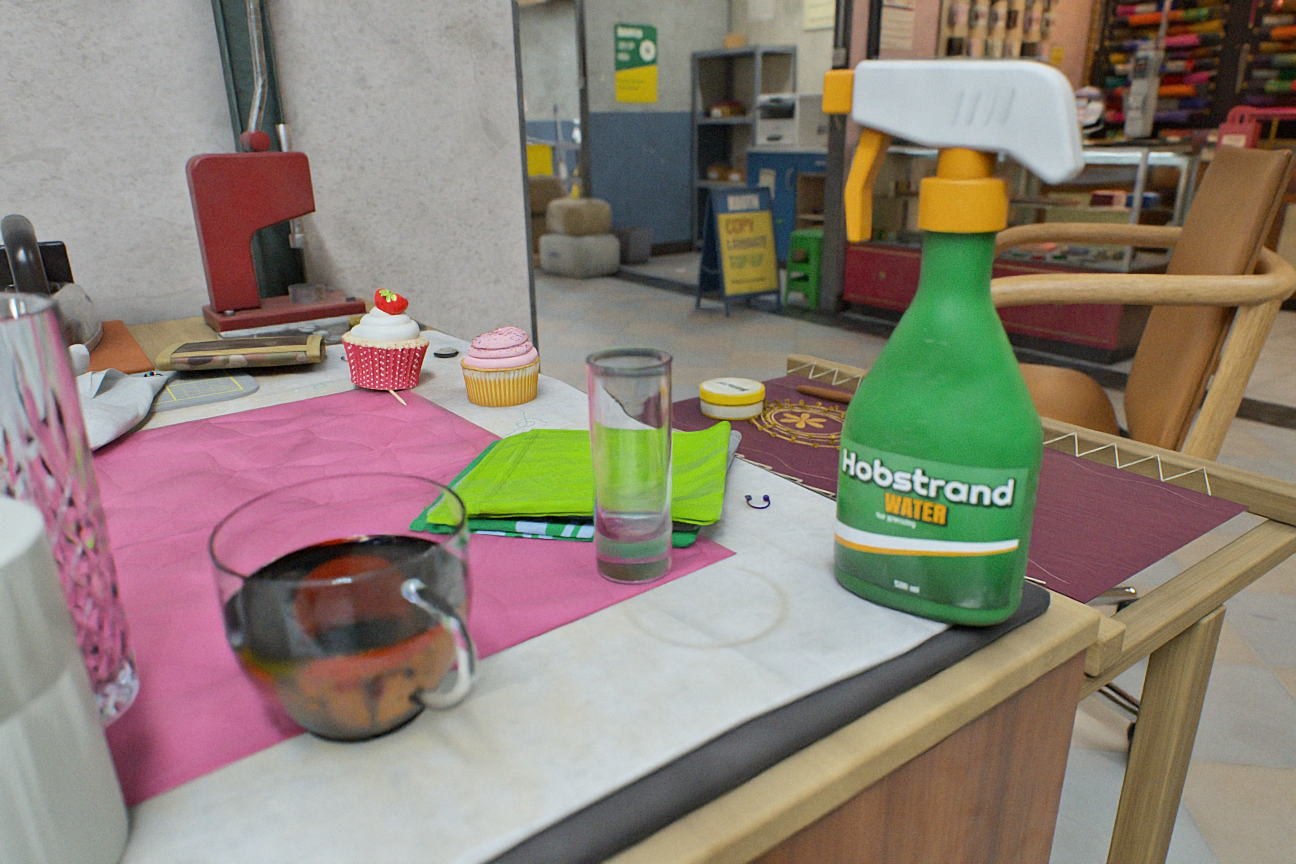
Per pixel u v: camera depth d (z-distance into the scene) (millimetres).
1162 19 5223
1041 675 385
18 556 214
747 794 298
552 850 261
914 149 4343
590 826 270
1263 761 1448
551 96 11286
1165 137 5358
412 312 1305
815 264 5064
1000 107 309
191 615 384
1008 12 5119
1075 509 730
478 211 1324
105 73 1012
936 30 4840
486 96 1284
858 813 332
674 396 3482
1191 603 618
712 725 309
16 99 971
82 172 1024
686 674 338
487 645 358
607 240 6307
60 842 230
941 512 351
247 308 1029
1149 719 684
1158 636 593
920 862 373
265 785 284
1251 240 1130
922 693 350
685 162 7231
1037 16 5192
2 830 215
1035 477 349
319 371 781
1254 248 1137
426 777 286
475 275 1349
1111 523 704
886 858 354
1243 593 1962
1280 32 4806
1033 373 1652
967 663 369
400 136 1227
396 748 300
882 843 349
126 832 261
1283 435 2934
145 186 1064
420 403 680
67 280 969
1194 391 1206
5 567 210
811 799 303
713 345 4289
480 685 333
